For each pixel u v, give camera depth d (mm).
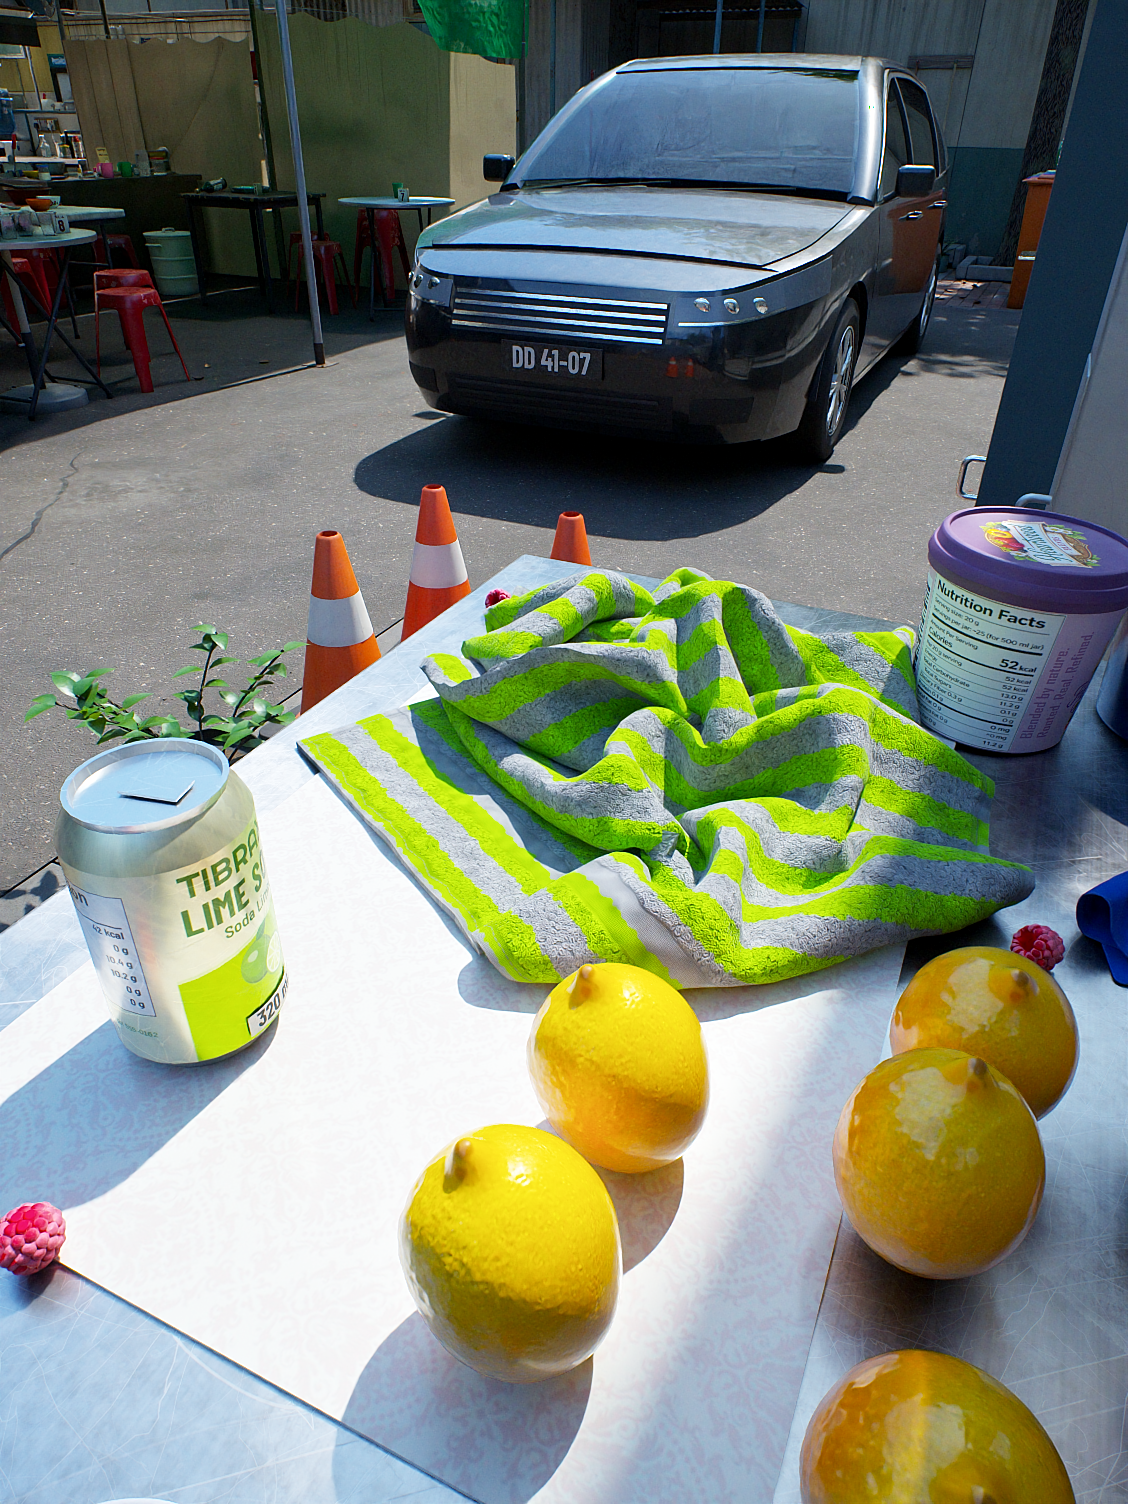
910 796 500
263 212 8377
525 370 3597
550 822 492
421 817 504
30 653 2596
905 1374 225
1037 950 418
